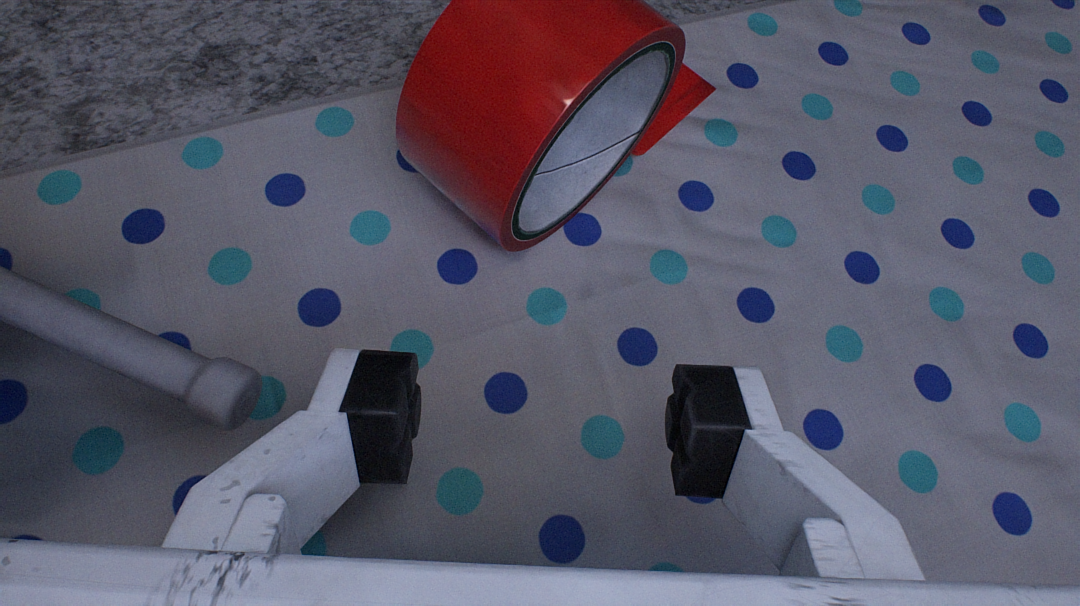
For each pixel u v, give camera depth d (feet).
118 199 0.825
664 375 0.812
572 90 0.602
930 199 0.969
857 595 0.245
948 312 0.894
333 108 0.916
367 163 0.886
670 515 0.745
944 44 1.106
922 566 0.753
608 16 0.626
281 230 0.833
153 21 0.946
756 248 0.900
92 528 0.675
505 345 0.805
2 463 0.689
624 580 0.248
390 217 0.857
